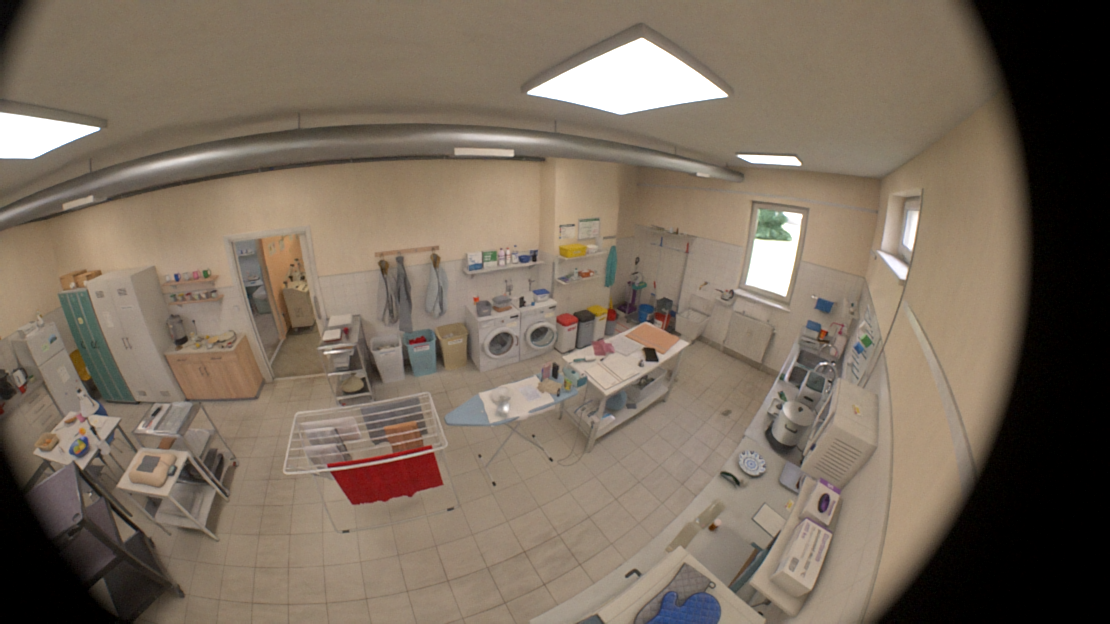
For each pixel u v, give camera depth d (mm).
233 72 493
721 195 3322
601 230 4114
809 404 1104
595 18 481
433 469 1471
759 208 2902
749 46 418
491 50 679
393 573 1027
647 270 4843
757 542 511
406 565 1107
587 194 3852
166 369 1753
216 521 885
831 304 1832
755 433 1168
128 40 160
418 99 1112
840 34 207
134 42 177
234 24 312
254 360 2661
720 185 3313
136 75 263
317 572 875
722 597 246
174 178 765
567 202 3729
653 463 1893
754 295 2989
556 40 608
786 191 2387
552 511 1596
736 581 348
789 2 220
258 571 688
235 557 696
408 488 1402
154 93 379
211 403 2123
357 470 1247
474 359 3693
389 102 1108
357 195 2966
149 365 1606
